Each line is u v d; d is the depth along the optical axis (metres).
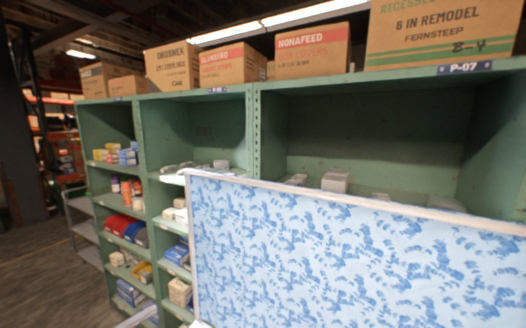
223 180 0.896
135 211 1.551
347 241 0.662
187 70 1.085
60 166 3.979
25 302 2.092
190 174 0.990
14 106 3.345
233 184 0.866
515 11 0.526
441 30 0.595
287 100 1.236
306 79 0.749
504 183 0.639
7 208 3.904
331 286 0.718
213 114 1.555
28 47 3.403
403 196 0.953
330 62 0.751
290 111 1.259
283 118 1.204
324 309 0.746
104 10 4.200
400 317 0.619
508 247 0.476
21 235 3.325
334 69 0.749
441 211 0.527
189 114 1.659
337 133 1.150
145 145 1.345
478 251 0.500
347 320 0.706
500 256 0.485
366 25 5.441
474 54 0.573
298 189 0.686
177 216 1.358
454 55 0.592
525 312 0.481
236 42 6.214
